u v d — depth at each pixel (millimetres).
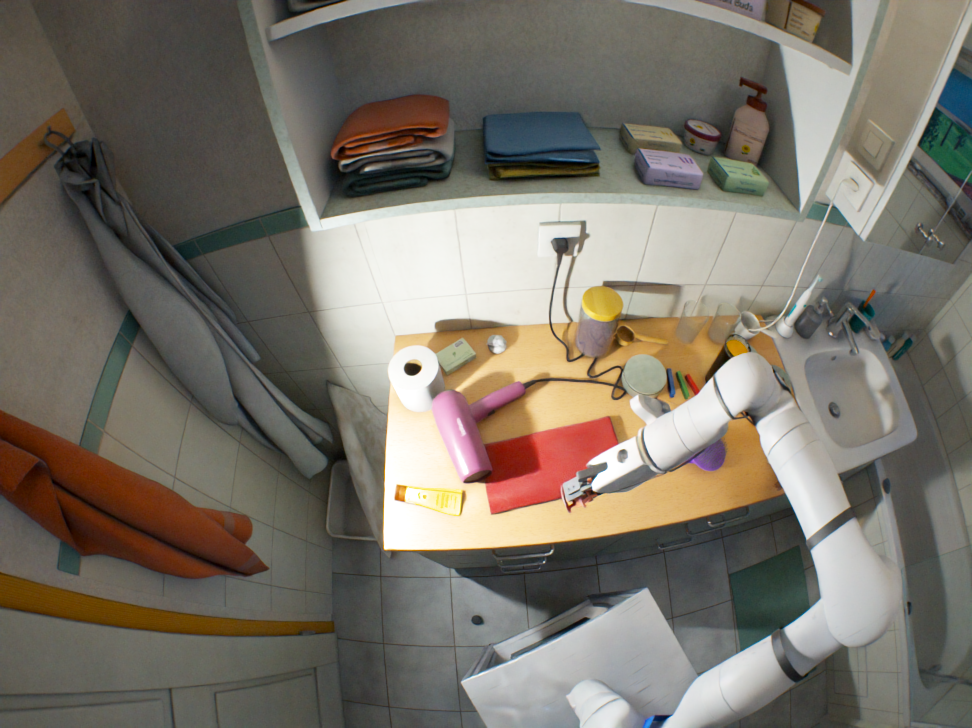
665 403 597
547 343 990
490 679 687
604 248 820
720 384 458
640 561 1482
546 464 821
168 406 678
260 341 972
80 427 393
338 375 1149
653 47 450
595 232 782
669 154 486
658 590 1408
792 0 232
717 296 967
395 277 845
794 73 378
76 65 215
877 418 942
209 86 393
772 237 783
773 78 432
